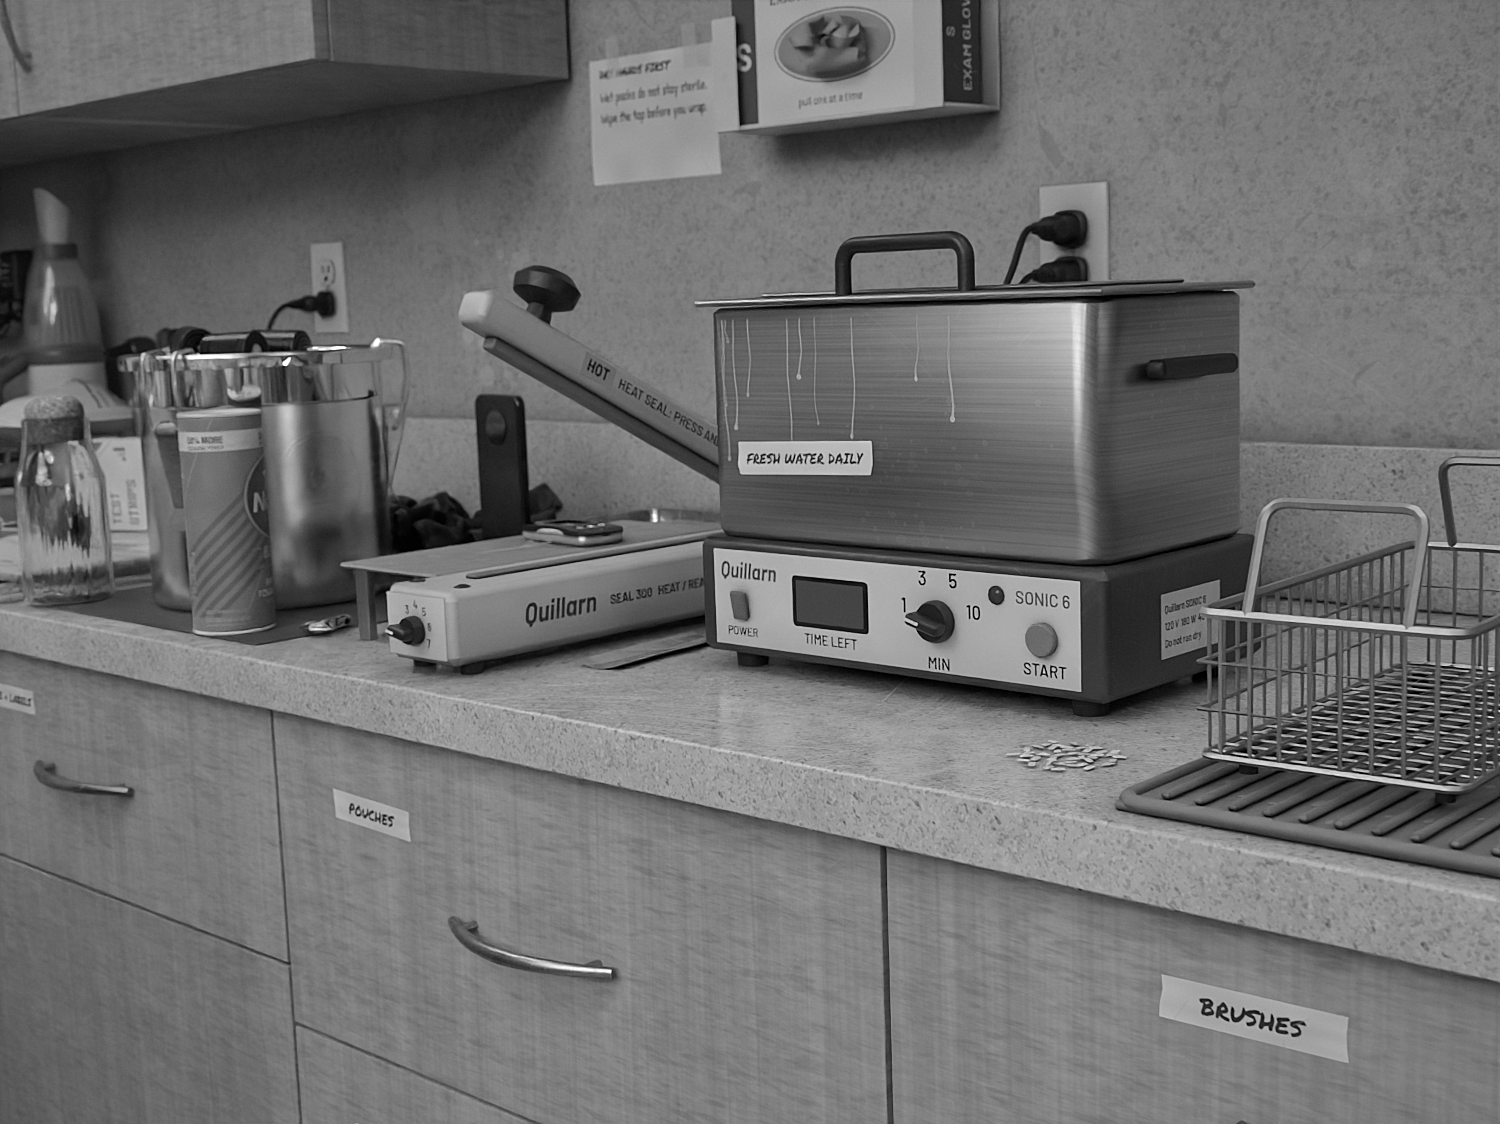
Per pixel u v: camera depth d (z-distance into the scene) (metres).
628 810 1.198
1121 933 0.952
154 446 1.651
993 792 0.981
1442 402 1.438
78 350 2.694
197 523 1.523
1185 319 1.161
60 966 1.781
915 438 1.196
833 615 1.251
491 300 1.354
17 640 1.703
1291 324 1.514
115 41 2.062
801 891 1.102
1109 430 1.111
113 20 2.060
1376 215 1.455
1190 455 1.176
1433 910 0.810
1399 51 1.427
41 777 1.687
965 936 1.021
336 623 1.540
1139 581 1.130
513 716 1.226
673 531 1.609
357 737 1.395
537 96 2.095
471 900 1.324
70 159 2.822
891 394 1.205
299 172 2.424
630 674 1.322
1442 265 1.425
